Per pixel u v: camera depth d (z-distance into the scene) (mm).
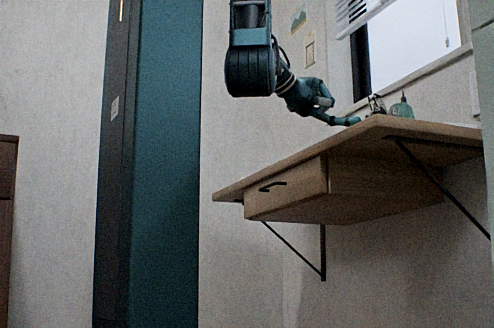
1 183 1761
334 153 1506
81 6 2425
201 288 2371
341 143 1415
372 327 1907
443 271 1632
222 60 2617
